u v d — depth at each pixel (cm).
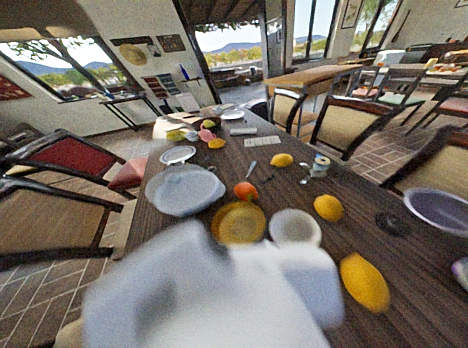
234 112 124.3
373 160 153.2
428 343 23.2
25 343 72.9
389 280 29.6
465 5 316.1
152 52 241.0
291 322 5.8
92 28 200.0
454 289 27.6
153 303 6.4
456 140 46.6
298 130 154.9
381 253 33.4
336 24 316.1
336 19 311.3
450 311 25.5
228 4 389.5
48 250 48.7
